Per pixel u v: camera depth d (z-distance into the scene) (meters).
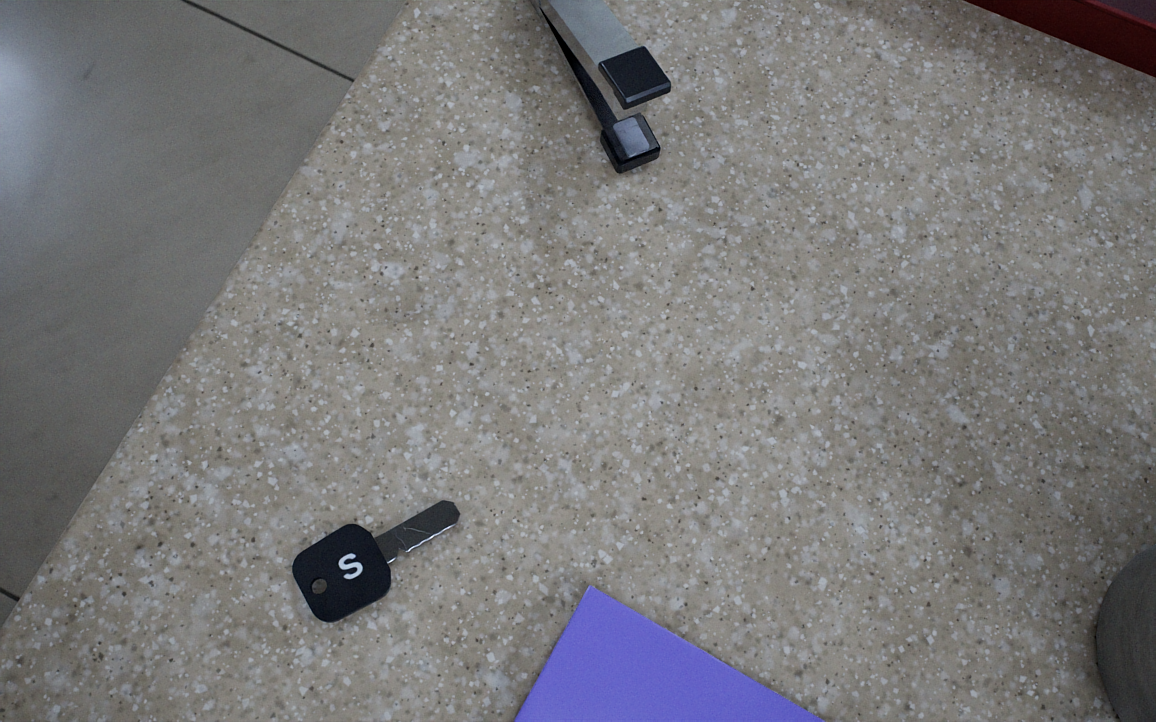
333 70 1.292
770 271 0.400
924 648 0.364
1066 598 0.372
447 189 0.401
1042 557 0.376
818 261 0.402
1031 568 0.374
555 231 0.399
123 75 1.271
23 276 1.193
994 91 0.428
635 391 0.383
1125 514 0.382
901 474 0.381
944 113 0.424
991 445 0.386
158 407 0.371
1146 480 0.386
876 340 0.395
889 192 0.413
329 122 0.408
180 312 1.193
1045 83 0.431
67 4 1.293
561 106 0.414
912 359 0.394
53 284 1.193
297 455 0.369
